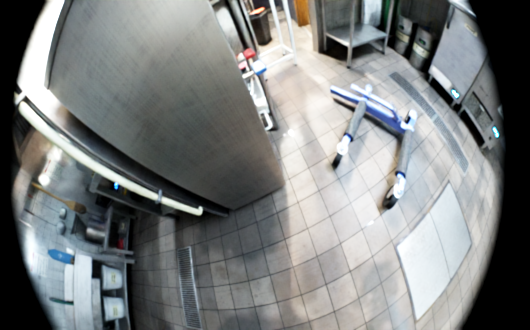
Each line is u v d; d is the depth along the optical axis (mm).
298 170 833
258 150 453
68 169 674
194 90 238
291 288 561
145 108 217
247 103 305
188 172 420
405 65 745
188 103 253
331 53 1204
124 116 202
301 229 681
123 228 1131
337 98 933
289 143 940
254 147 434
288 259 637
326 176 743
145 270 955
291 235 688
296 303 515
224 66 225
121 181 276
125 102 185
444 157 363
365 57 995
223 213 819
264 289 605
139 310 753
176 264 866
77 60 72
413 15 490
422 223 360
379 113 653
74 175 761
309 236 648
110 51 110
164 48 159
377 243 472
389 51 896
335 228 607
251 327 518
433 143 441
